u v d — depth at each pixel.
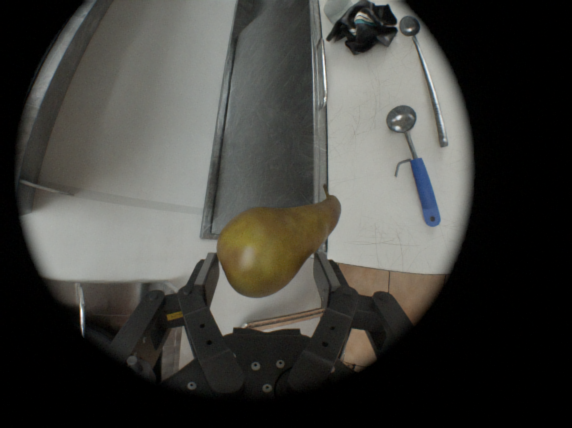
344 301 0.095
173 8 0.714
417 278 0.898
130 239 0.539
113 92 0.551
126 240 0.531
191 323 0.082
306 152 0.468
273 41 0.672
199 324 0.082
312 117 0.478
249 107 0.684
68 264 0.428
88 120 0.500
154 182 0.605
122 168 0.549
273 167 0.534
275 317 0.780
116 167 0.538
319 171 0.457
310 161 0.454
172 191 0.640
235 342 0.078
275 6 0.718
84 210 0.472
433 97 0.319
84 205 0.474
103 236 0.494
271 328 0.783
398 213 0.348
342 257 0.405
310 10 0.571
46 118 0.346
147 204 0.580
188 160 0.691
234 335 0.082
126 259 0.523
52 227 0.417
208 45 0.811
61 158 0.449
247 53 0.784
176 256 0.621
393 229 0.347
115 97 0.553
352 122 0.459
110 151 0.532
